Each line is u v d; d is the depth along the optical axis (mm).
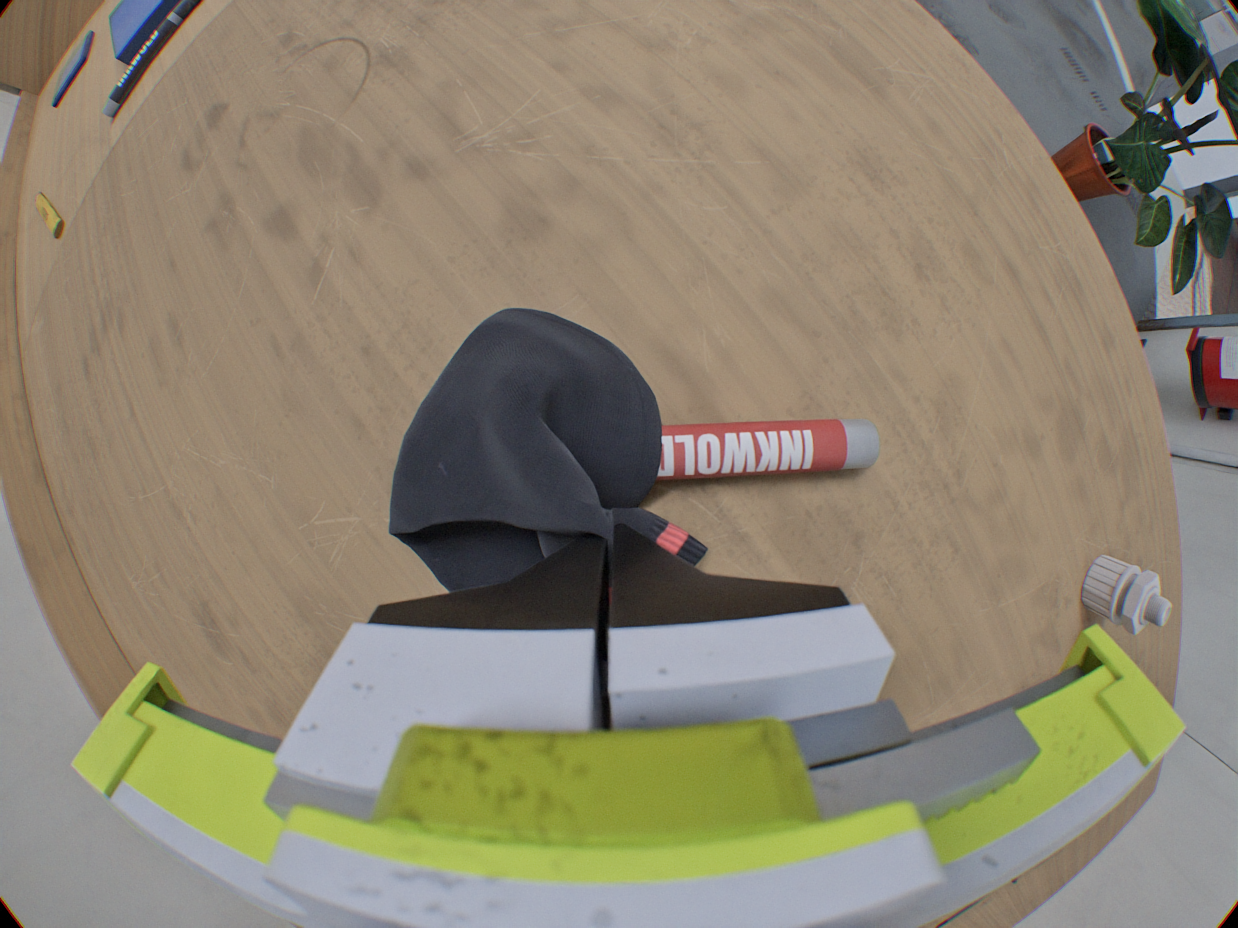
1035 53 695
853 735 51
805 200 140
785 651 55
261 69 134
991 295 141
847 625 58
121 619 174
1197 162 506
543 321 139
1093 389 143
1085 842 188
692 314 146
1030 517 151
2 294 129
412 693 51
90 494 164
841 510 153
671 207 142
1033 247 137
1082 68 673
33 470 154
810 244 142
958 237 139
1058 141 745
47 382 157
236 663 170
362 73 136
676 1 130
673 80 135
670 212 142
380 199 143
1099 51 634
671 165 140
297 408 154
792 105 135
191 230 145
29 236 142
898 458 150
